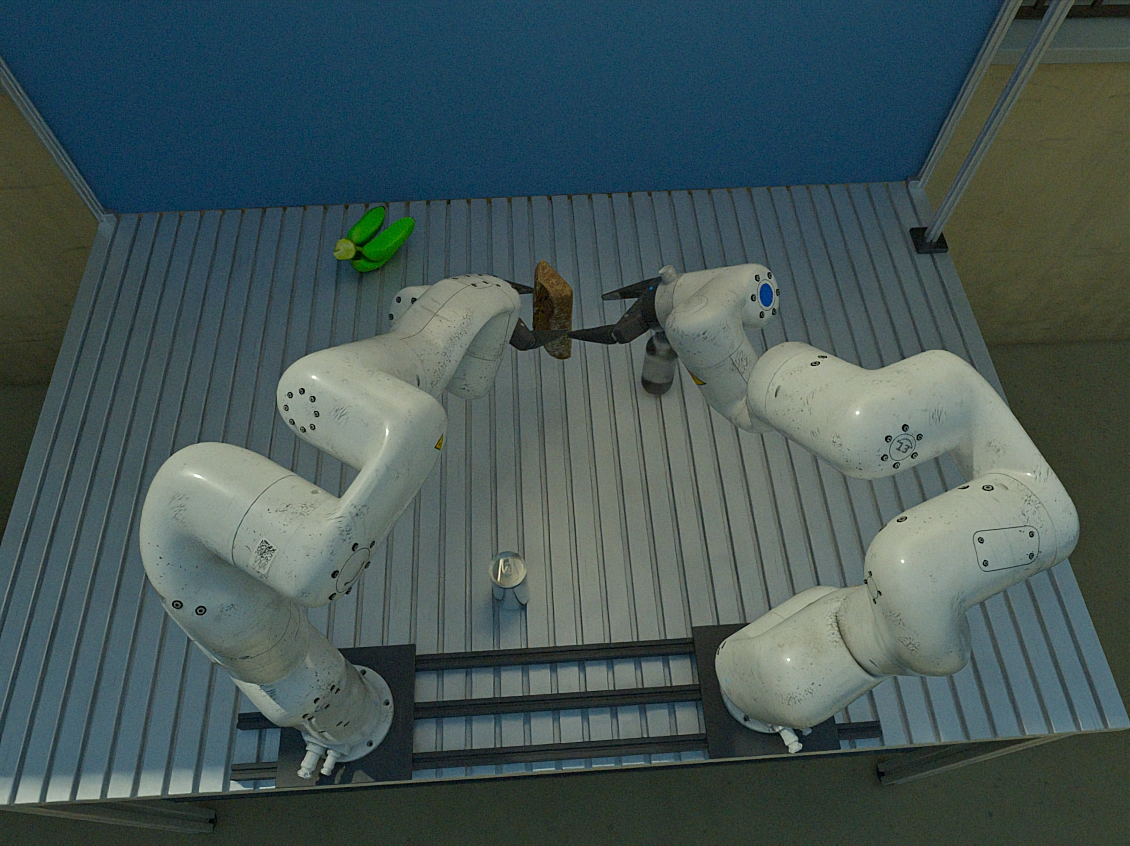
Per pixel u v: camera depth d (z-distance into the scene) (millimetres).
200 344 1426
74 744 1092
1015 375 2477
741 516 1270
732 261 1532
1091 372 2485
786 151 1554
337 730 962
